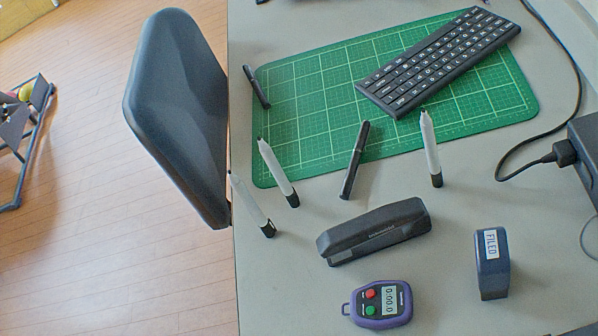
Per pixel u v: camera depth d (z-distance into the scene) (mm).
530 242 606
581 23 672
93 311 1724
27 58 3328
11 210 2265
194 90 1028
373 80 855
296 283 682
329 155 797
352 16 1006
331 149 803
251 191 806
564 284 557
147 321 1630
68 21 3437
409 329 593
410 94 799
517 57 802
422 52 856
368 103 839
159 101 855
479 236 547
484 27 848
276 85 941
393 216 636
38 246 2035
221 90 1147
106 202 2053
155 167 2081
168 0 3010
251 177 824
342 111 846
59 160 2361
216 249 1725
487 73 797
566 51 768
